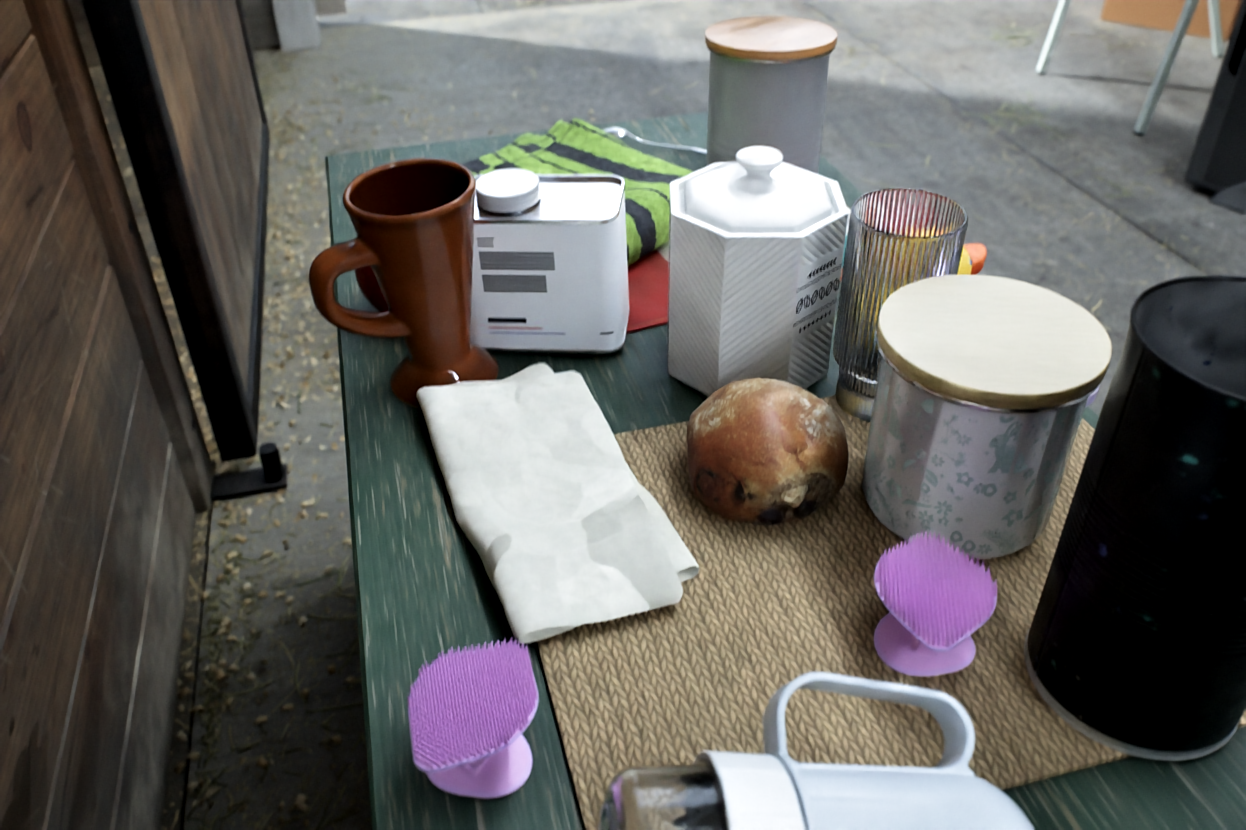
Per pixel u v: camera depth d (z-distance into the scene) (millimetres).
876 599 565
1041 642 506
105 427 1093
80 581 941
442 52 3110
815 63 915
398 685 529
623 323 766
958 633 492
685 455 669
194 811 1086
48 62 1088
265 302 1933
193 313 1347
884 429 579
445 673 481
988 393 512
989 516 563
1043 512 576
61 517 919
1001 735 494
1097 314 1840
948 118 2601
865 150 2450
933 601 512
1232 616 425
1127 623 449
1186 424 392
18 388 869
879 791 373
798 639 544
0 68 948
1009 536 574
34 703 796
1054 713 503
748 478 593
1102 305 1864
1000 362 531
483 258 728
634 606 551
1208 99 2669
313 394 1691
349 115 2704
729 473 598
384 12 3466
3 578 778
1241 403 374
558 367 759
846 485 642
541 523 608
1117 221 2128
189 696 1205
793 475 592
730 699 514
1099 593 457
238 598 1329
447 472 647
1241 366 463
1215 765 482
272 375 1735
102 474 1056
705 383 718
